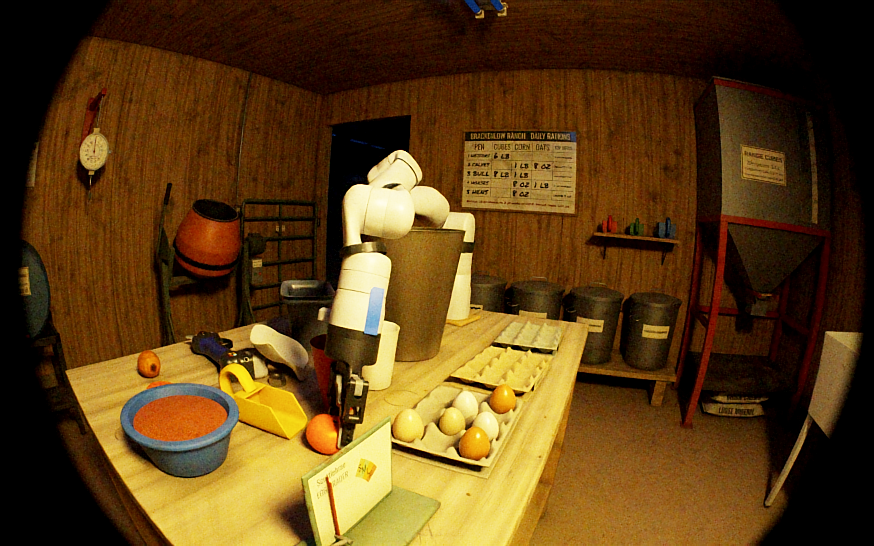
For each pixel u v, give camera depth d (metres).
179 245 1.937
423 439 0.515
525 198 2.919
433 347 0.893
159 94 2.021
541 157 2.837
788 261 1.629
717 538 0.895
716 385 1.793
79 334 1.596
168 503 0.285
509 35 2.224
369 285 0.507
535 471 0.463
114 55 1.546
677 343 2.512
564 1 1.674
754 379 1.764
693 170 2.367
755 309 1.843
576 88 2.680
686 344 2.403
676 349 2.517
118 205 1.883
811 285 1.677
